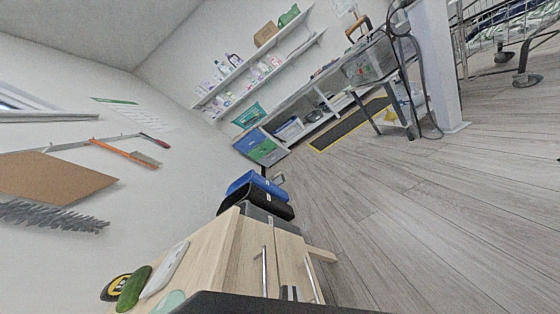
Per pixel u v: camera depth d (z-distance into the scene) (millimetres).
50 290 375
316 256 635
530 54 991
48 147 609
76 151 689
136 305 326
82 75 1192
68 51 1309
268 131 2717
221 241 321
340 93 2137
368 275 597
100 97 1123
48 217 441
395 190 813
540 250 414
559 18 667
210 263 281
